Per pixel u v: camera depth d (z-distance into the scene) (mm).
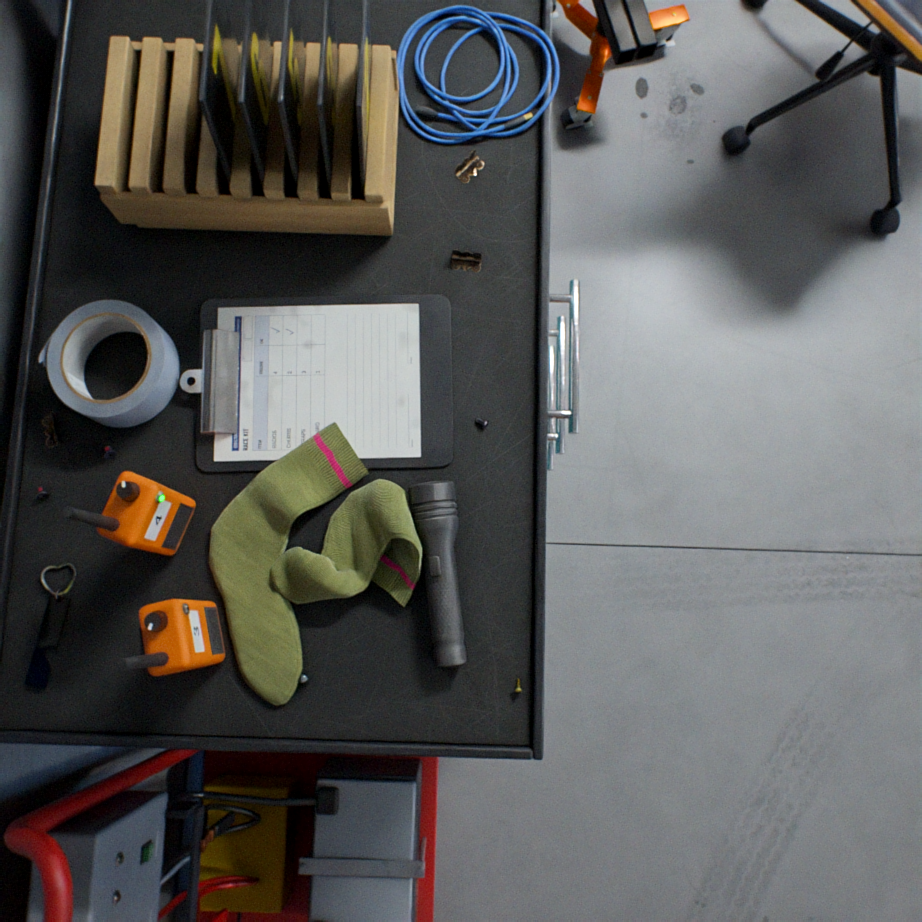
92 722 778
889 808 1718
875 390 1861
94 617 794
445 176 869
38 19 988
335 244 856
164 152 827
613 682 1754
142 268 850
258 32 726
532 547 808
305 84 803
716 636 1771
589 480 1823
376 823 1386
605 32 1770
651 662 1762
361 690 785
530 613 798
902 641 1773
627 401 1852
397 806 1390
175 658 676
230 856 1455
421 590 801
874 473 1831
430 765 1583
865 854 1704
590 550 1798
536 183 869
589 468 1827
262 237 857
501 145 876
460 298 848
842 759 1733
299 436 819
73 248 853
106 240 855
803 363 1870
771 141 1956
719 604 1782
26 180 972
